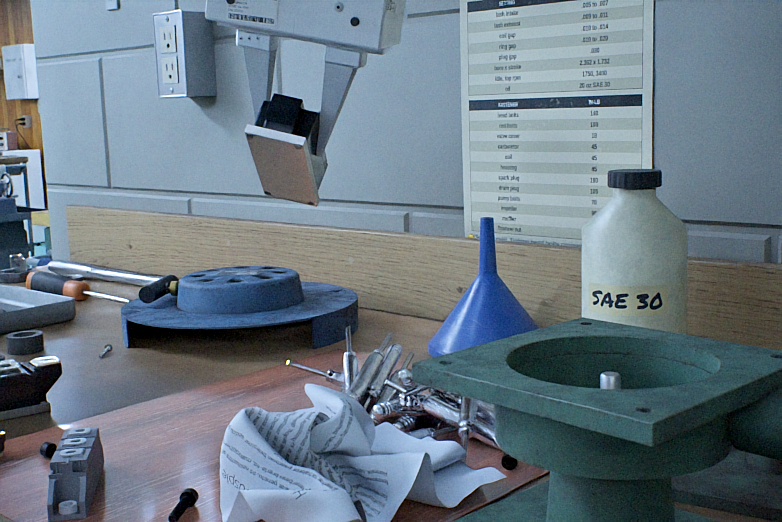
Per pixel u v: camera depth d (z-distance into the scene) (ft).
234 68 4.136
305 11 2.177
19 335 3.228
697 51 2.752
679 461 1.402
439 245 3.407
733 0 2.664
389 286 3.598
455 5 3.304
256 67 2.316
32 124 28.983
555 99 3.082
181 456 2.167
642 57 2.862
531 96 3.142
